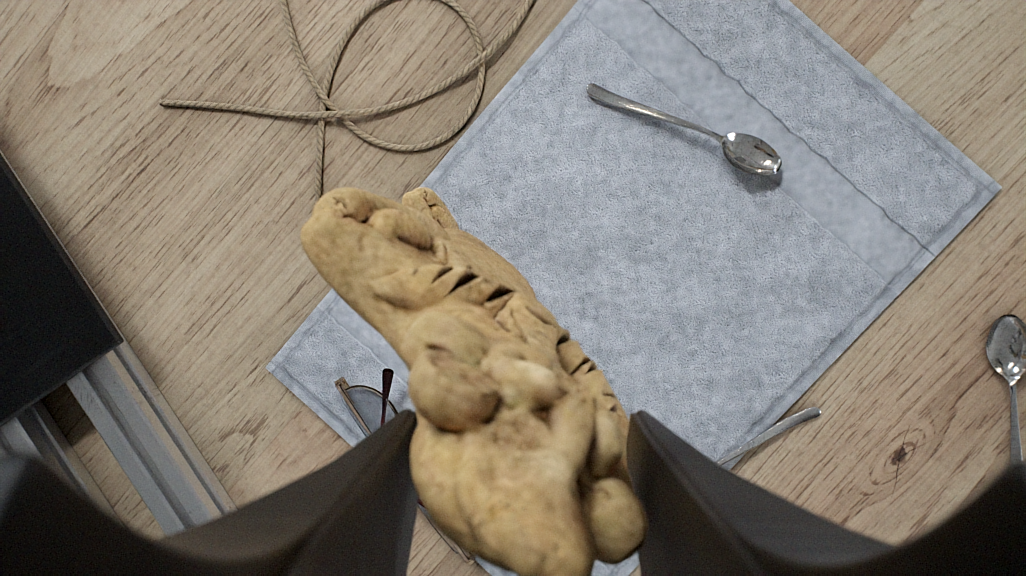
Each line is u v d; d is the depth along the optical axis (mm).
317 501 97
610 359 491
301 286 508
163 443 492
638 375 490
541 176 487
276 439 516
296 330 507
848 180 471
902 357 477
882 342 478
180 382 519
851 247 473
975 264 470
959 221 467
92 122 513
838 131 470
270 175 505
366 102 496
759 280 480
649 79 477
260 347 513
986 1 460
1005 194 466
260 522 89
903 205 469
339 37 495
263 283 510
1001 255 468
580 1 478
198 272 513
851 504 486
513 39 485
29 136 517
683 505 107
